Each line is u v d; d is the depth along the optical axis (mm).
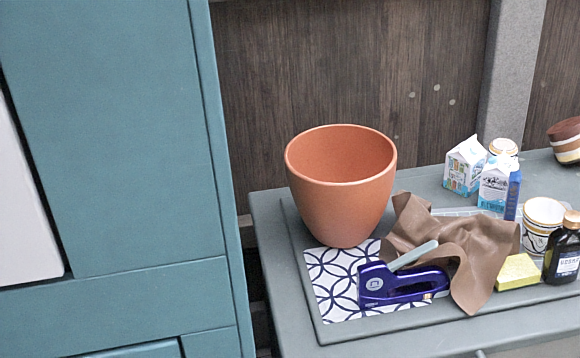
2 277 479
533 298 1149
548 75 1564
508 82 1487
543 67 1549
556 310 1143
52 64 403
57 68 405
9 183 438
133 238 492
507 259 1187
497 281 1149
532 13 1400
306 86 1426
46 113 420
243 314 565
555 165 1467
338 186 1108
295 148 1231
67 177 450
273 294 1176
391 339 1094
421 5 1378
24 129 423
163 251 506
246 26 1317
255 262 1677
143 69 419
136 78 421
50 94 414
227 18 1295
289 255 1257
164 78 426
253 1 1290
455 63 1480
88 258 493
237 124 1436
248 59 1359
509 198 1251
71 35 396
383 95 1487
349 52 1404
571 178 1428
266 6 1301
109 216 476
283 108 1440
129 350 557
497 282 1150
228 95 1392
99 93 421
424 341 1090
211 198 488
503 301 1143
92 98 422
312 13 1333
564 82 1584
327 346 1083
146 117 438
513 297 1151
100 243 488
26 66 400
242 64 1363
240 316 566
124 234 488
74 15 390
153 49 413
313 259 1229
